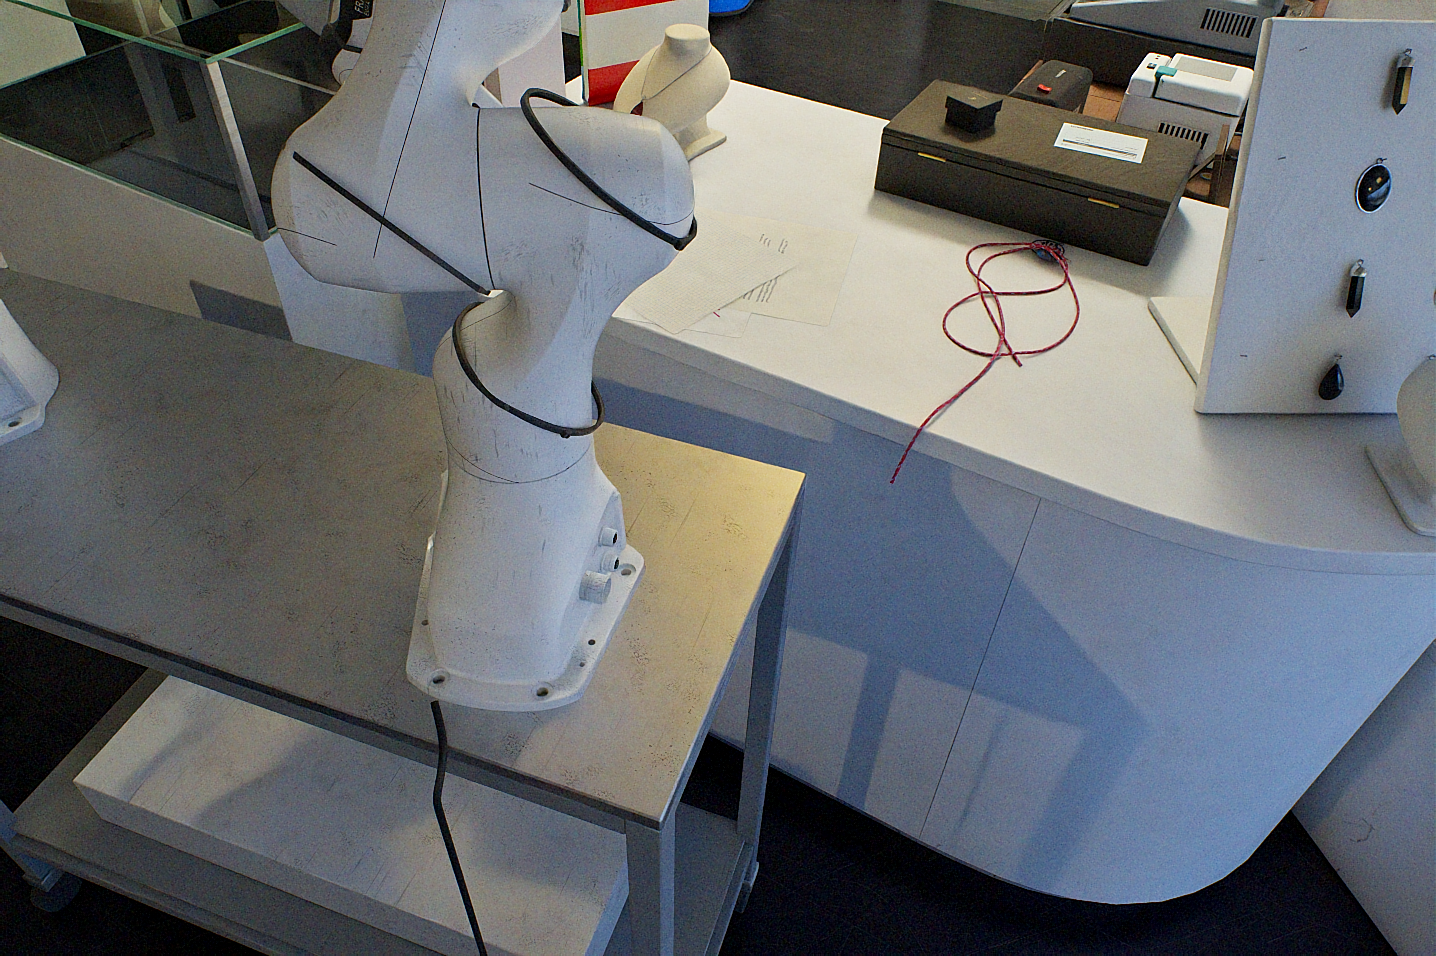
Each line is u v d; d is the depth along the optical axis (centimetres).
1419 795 143.9
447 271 60.8
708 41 133.3
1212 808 130.1
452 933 120.5
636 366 123.7
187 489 91.2
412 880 123.6
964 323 112.1
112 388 101.2
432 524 89.1
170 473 92.7
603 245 60.7
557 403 69.5
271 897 131.6
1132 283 119.2
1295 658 107.7
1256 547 89.6
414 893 122.4
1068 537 106.0
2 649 185.1
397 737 74.8
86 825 138.0
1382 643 108.1
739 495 93.0
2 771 167.4
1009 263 121.6
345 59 98.8
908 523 116.3
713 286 115.3
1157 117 180.3
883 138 129.1
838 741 150.2
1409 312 98.0
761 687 115.6
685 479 94.3
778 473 95.3
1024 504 106.2
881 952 150.7
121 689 179.7
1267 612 103.1
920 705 135.2
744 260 119.7
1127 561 104.5
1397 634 107.5
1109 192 118.9
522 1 59.2
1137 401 102.9
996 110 128.0
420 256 59.6
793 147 142.5
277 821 128.5
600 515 78.8
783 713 153.2
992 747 133.1
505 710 75.4
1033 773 132.7
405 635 80.2
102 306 111.4
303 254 59.6
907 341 109.2
